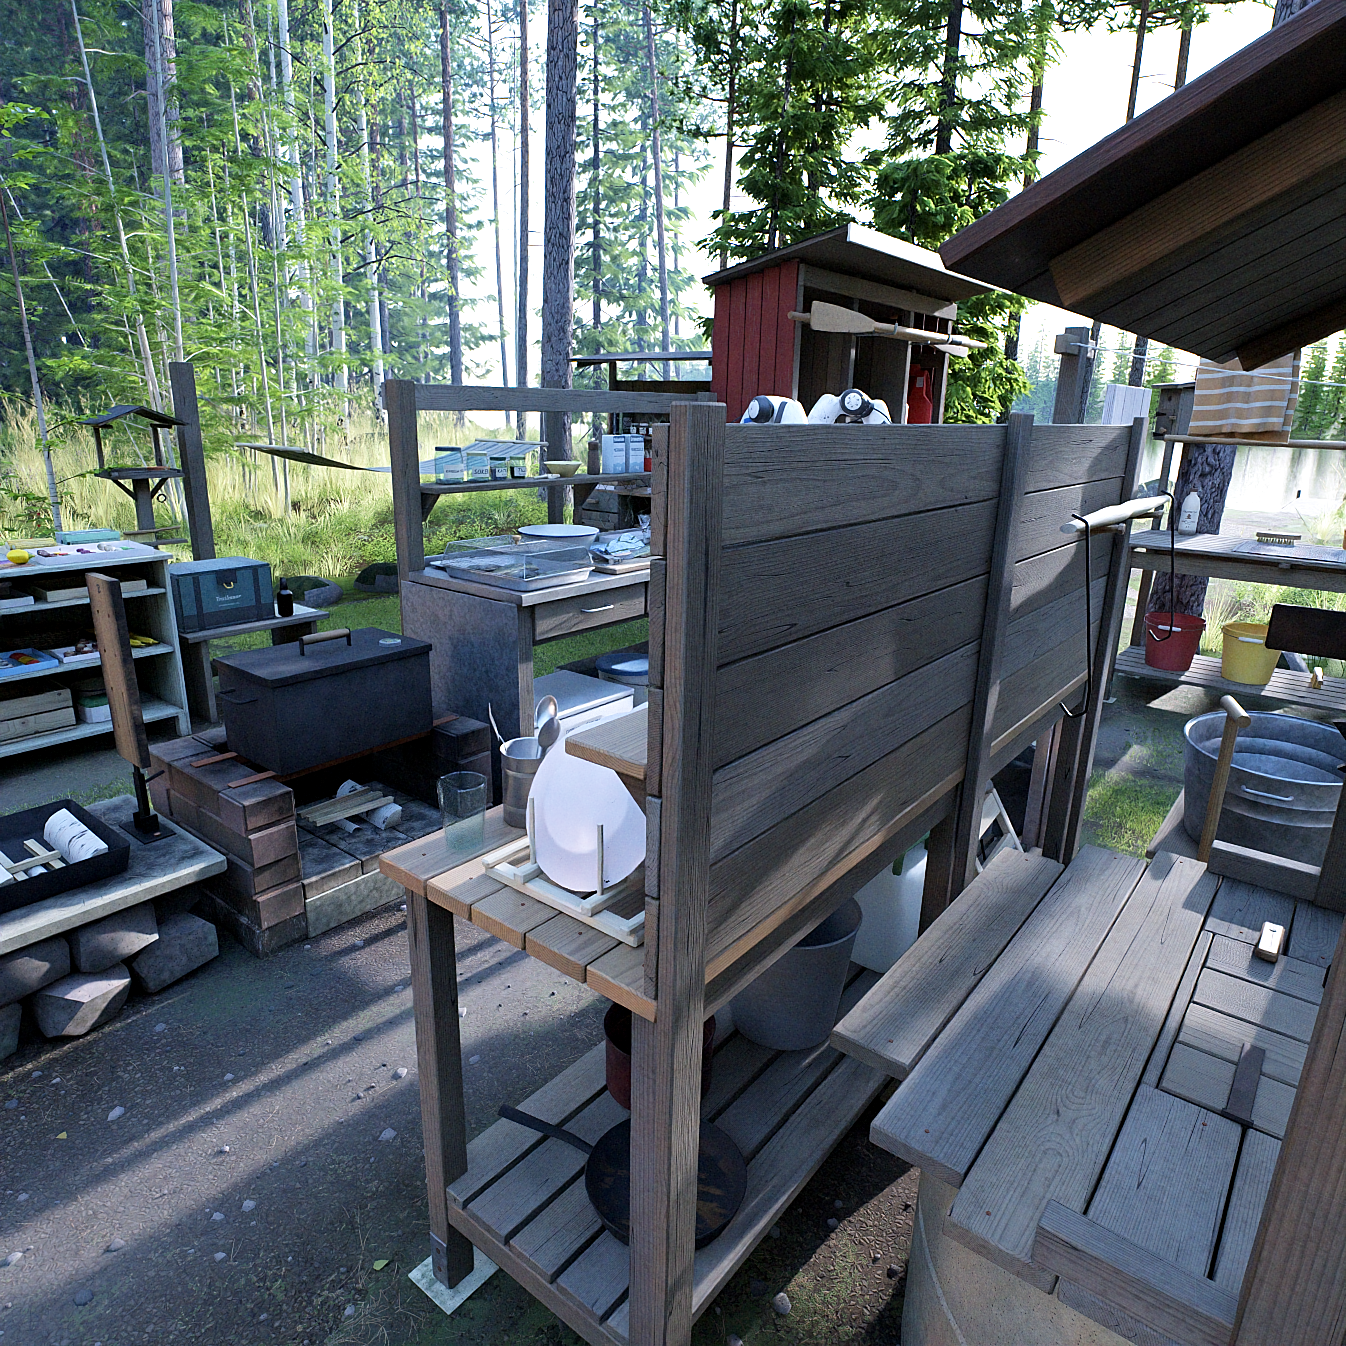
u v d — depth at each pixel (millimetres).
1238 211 593
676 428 814
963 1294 1126
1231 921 1459
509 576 2840
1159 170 577
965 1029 1190
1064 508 1886
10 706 3447
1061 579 1975
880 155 9873
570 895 1176
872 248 3901
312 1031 2117
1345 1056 643
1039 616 1895
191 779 2424
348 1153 1776
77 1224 1601
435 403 3154
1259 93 515
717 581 886
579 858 1162
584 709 3280
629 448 3866
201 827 2463
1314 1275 687
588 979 1061
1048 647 1999
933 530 1355
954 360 7169
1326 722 4474
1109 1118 1042
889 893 1952
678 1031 997
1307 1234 685
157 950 2201
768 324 4147
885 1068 1142
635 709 1354
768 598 1018
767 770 1094
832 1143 1552
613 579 3099
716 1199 1427
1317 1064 656
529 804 1190
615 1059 1596
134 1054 2026
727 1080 1690
